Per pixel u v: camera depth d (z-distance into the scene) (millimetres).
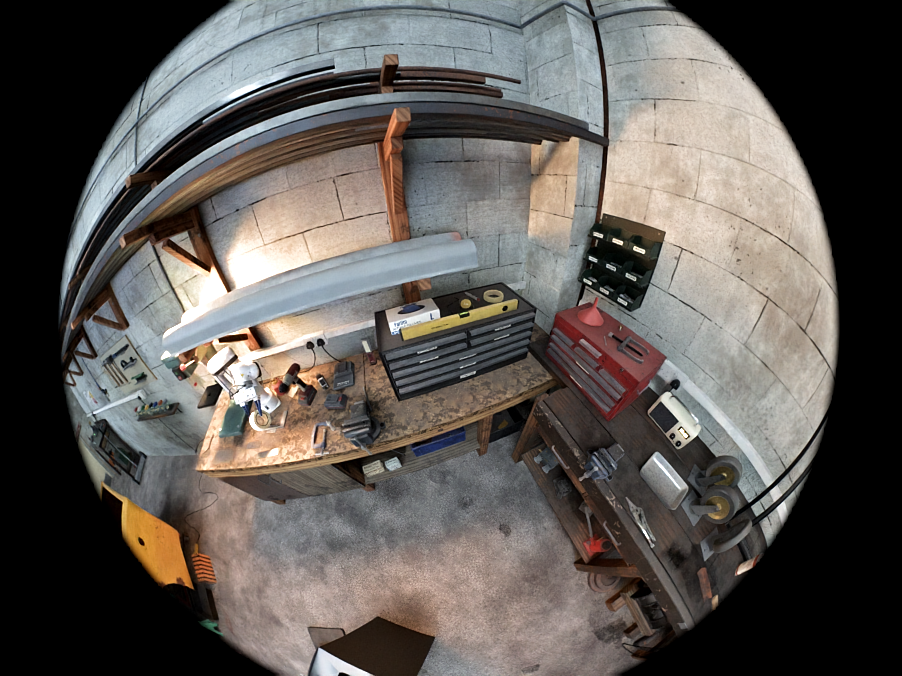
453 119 557
